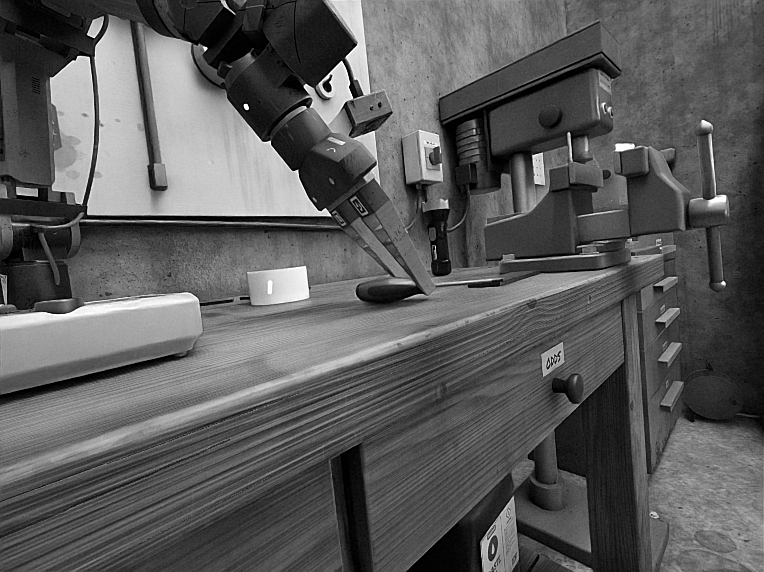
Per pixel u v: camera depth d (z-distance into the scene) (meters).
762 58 1.641
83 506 0.106
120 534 0.112
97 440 0.110
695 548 1.082
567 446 1.494
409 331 0.218
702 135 0.428
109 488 0.110
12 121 0.425
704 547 1.082
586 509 1.220
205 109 0.750
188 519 0.124
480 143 1.251
